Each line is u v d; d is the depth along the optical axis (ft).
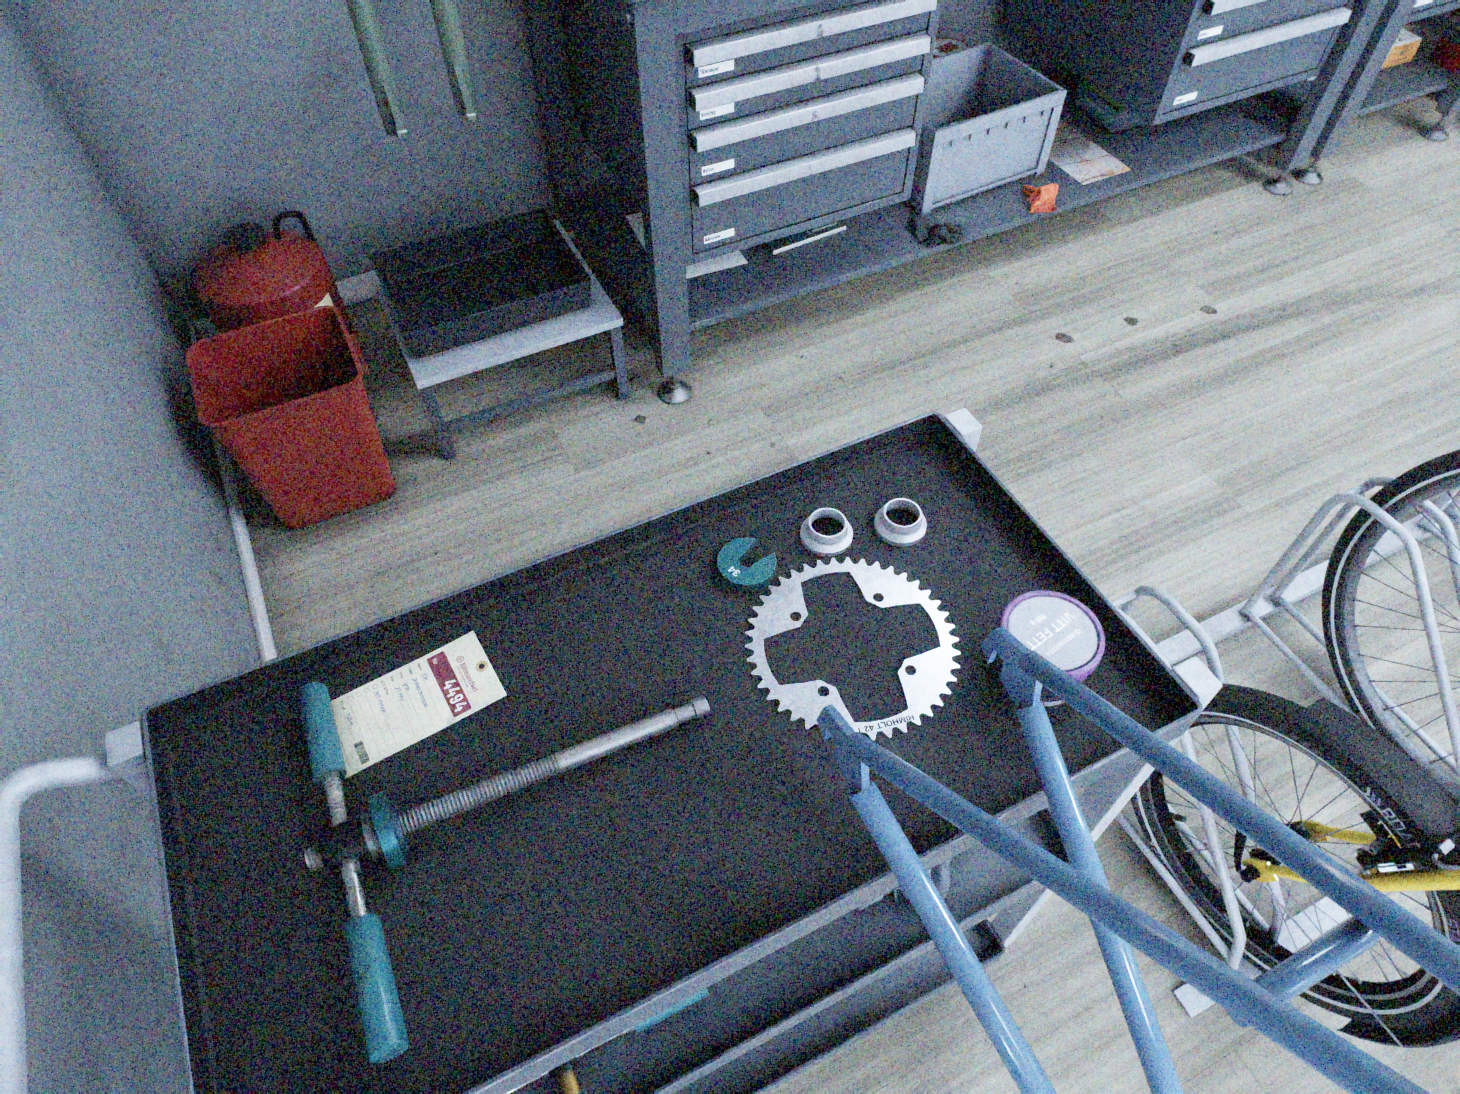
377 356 7.531
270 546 6.353
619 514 6.504
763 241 6.612
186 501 5.274
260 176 6.927
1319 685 5.484
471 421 6.698
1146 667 2.457
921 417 2.948
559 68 7.089
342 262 7.680
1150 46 7.315
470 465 6.796
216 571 5.326
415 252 6.795
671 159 5.691
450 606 2.576
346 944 1.956
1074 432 6.958
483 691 2.452
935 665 2.494
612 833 2.229
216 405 5.971
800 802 2.273
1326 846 5.049
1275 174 9.059
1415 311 7.785
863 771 1.902
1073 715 2.410
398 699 2.447
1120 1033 4.501
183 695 2.361
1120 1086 4.366
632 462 6.803
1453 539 4.715
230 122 6.585
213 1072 1.925
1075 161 8.252
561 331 6.515
